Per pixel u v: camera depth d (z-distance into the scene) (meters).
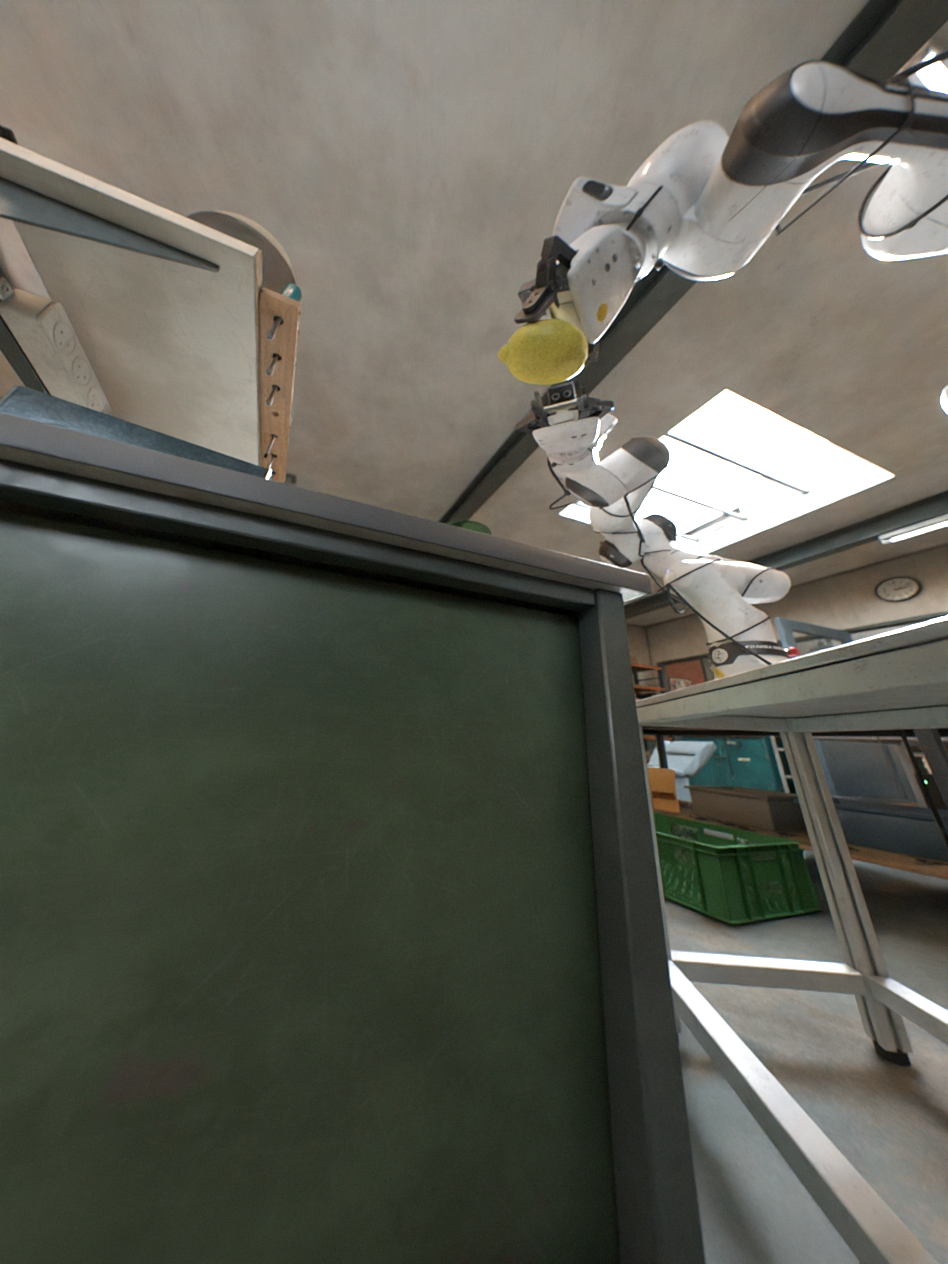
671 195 0.439
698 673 6.269
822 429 2.341
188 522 0.334
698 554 0.964
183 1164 0.225
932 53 1.064
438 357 2.015
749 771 3.904
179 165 1.374
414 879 0.324
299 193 1.430
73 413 0.418
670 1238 0.260
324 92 1.203
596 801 0.399
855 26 1.047
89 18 1.096
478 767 0.383
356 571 0.476
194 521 0.335
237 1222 0.224
